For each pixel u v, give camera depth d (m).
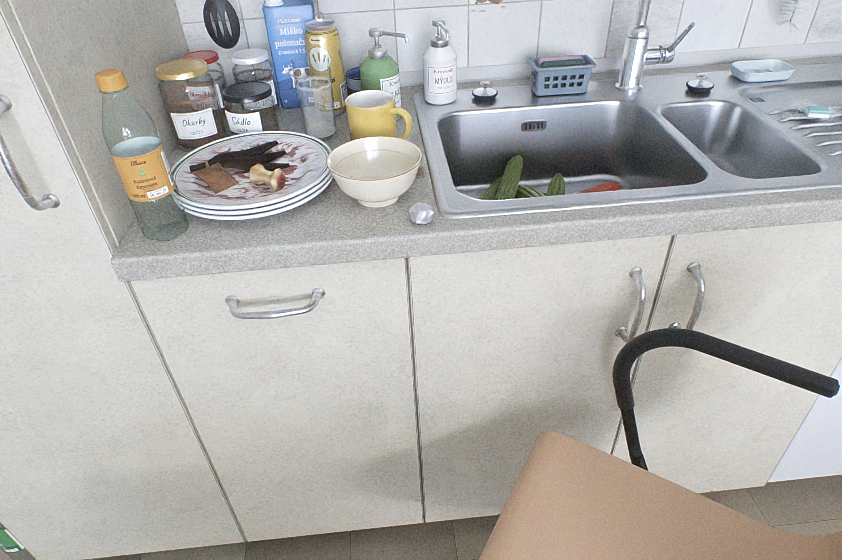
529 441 1.136
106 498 1.124
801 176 0.864
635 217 0.801
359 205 0.853
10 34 0.603
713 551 0.794
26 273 0.787
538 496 0.874
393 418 1.053
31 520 1.146
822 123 1.020
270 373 0.951
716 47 1.263
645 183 1.106
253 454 1.081
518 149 1.172
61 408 0.957
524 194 1.092
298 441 1.069
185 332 0.879
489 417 1.077
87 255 0.779
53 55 0.674
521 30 1.203
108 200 0.777
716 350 0.784
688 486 1.299
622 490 0.874
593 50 1.242
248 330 0.888
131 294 0.826
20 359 0.882
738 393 1.102
